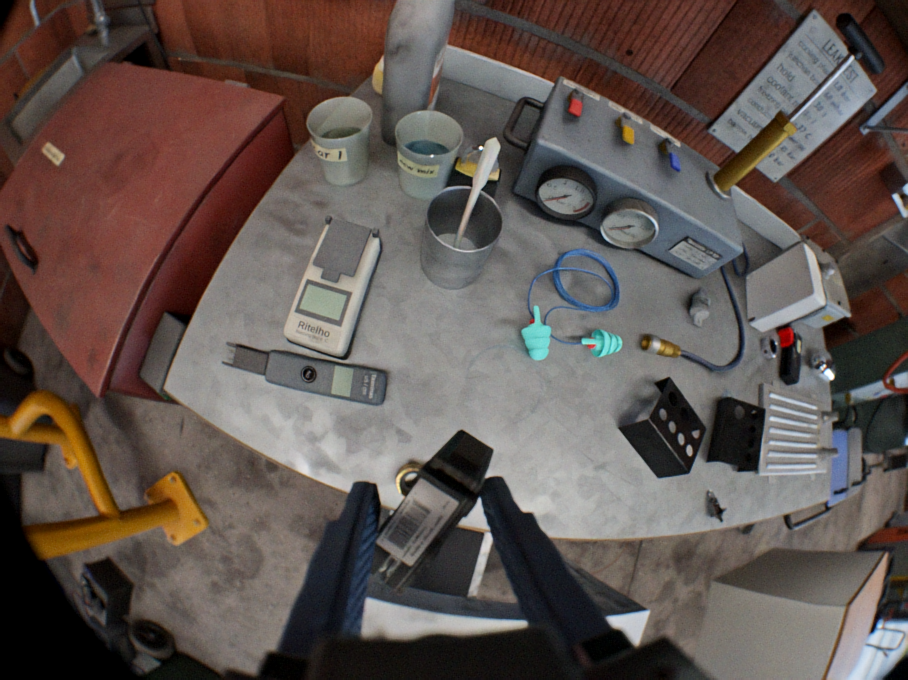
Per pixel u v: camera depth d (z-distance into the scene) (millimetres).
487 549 755
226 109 322
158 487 508
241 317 252
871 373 515
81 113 208
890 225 438
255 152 346
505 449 280
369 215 347
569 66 474
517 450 282
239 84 350
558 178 341
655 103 486
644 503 284
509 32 444
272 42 491
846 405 749
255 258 282
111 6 272
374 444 247
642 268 435
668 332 399
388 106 341
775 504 317
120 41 317
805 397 421
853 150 381
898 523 1103
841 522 1214
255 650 338
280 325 265
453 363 305
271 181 411
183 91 309
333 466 225
